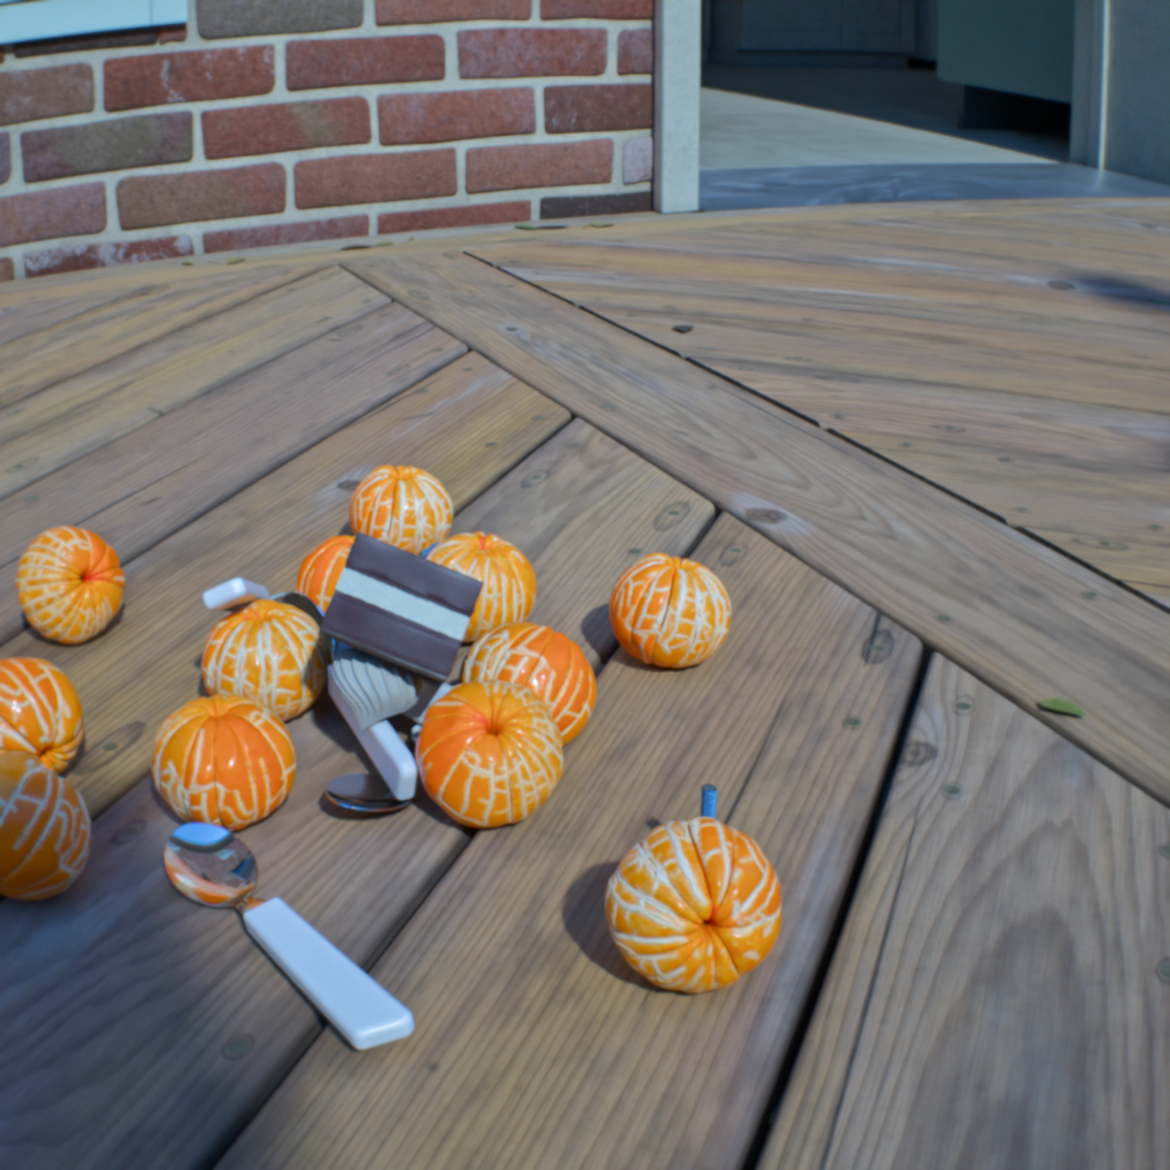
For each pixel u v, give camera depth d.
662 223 1.778
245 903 0.497
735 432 1.008
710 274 1.496
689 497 0.891
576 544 0.822
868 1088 0.423
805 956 0.484
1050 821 0.558
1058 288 1.485
